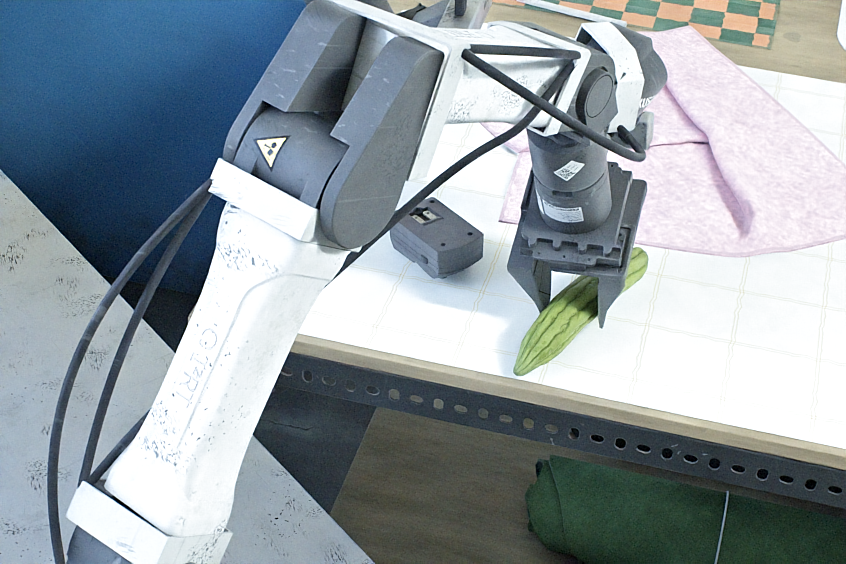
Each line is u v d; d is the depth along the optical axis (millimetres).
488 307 1296
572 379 1229
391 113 862
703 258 1361
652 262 1353
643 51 1137
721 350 1263
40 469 1156
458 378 1231
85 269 1347
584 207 1166
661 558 1818
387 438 2049
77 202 2526
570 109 1054
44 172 2506
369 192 880
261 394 924
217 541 939
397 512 1945
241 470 1163
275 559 1095
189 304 2565
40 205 2553
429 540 1910
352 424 2354
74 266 1350
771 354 1262
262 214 879
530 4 1713
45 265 1350
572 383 1225
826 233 1393
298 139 880
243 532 1114
